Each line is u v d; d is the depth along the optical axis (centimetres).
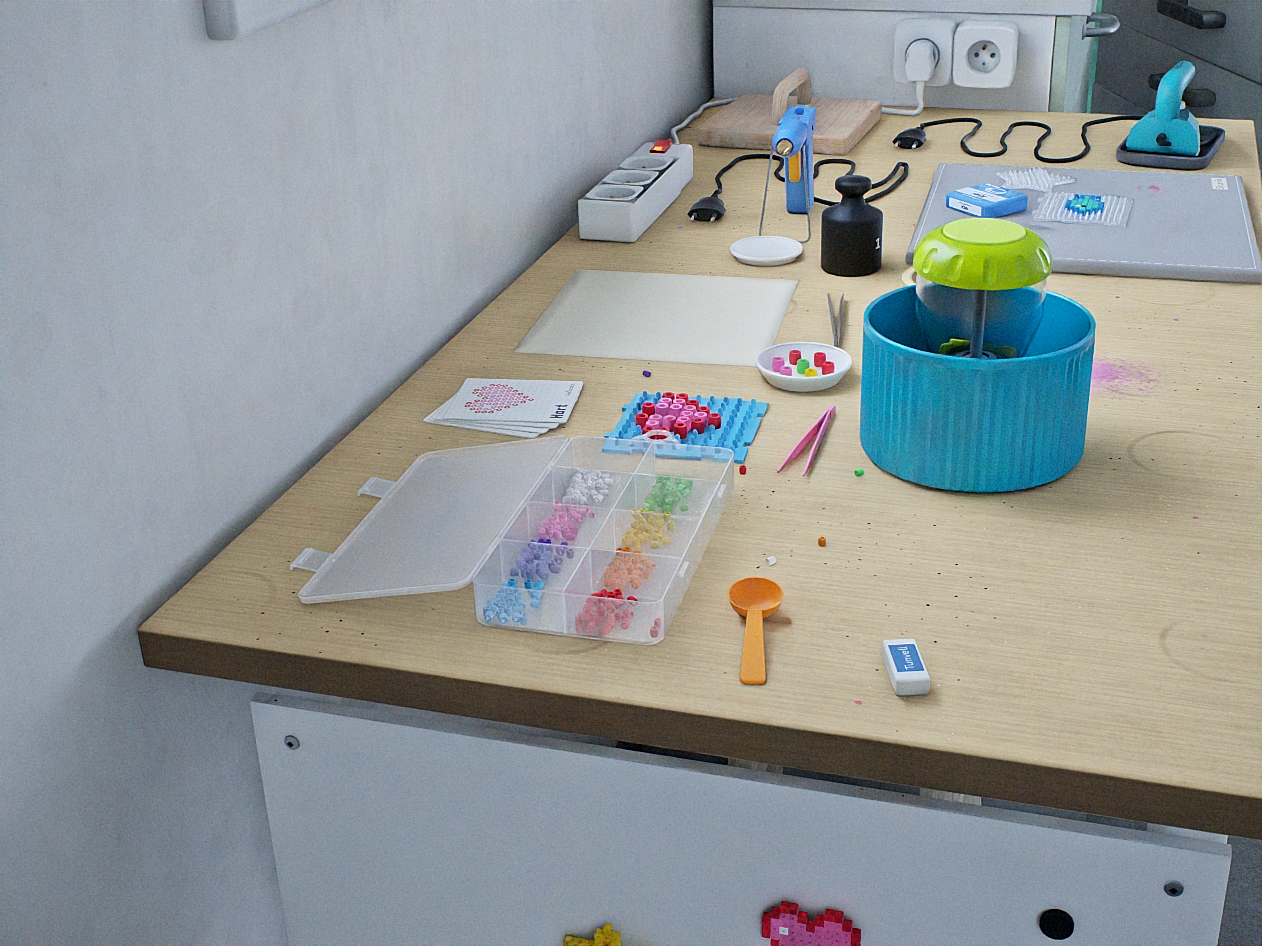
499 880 97.0
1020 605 92.3
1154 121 169.3
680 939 94.8
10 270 81.9
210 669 92.5
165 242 94.8
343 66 113.5
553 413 117.1
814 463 109.5
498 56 140.3
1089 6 186.7
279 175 106.6
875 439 107.8
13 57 80.5
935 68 190.8
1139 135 170.3
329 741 96.2
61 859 91.3
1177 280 139.5
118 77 88.9
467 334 132.9
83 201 87.1
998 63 189.9
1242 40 257.1
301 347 111.9
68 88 84.9
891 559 97.5
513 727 162.0
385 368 125.1
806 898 90.7
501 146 143.1
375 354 123.2
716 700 84.7
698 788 89.6
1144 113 291.9
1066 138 181.7
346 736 95.6
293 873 101.9
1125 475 106.6
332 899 101.9
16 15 80.4
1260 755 79.1
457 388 122.9
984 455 103.2
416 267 128.6
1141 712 82.6
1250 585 93.5
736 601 92.5
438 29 128.0
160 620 93.6
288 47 106.0
